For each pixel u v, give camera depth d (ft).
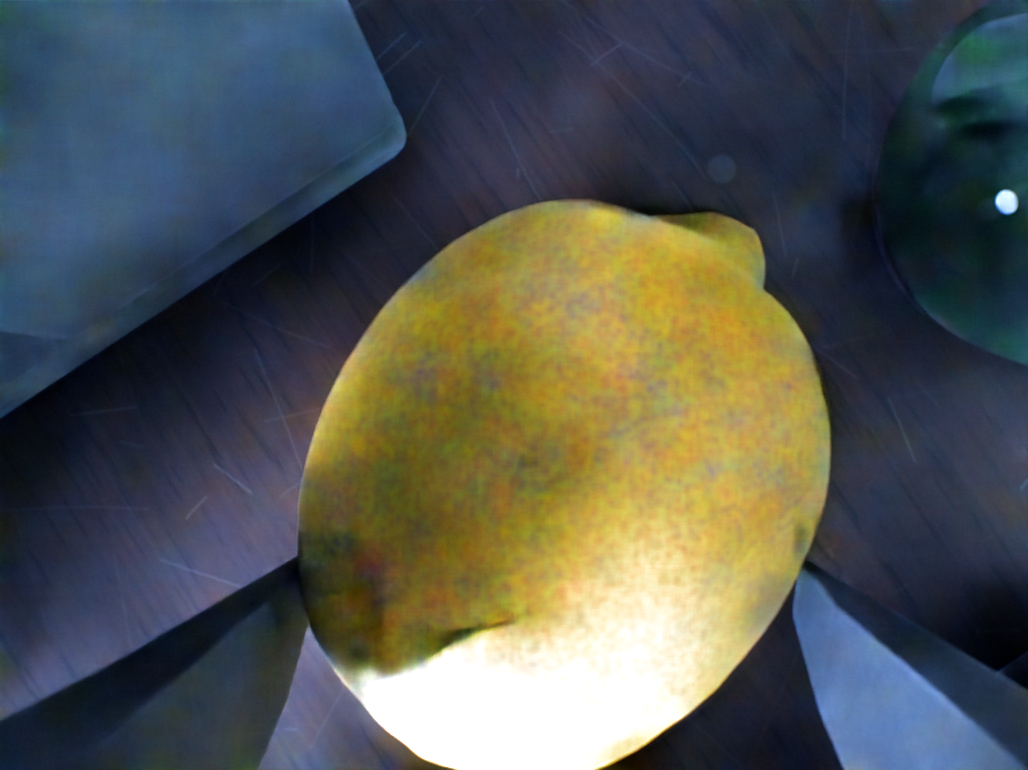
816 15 0.523
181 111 0.313
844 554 0.511
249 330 0.524
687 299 0.306
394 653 0.310
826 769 0.507
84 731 0.251
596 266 0.309
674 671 0.305
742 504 0.297
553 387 0.287
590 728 0.308
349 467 0.321
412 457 0.302
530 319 0.300
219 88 0.315
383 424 0.315
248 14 0.285
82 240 0.356
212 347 0.524
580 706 0.301
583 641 0.291
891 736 0.303
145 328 0.525
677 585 0.291
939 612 0.509
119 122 0.296
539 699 0.299
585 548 0.285
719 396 0.296
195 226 0.411
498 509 0.284
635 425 0.286
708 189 0.520
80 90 0.268
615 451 0.283
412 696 0.314
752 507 0.300
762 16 0.523
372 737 0.514
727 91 0.522
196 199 0.385
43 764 0.234
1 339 0.407
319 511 0.333
